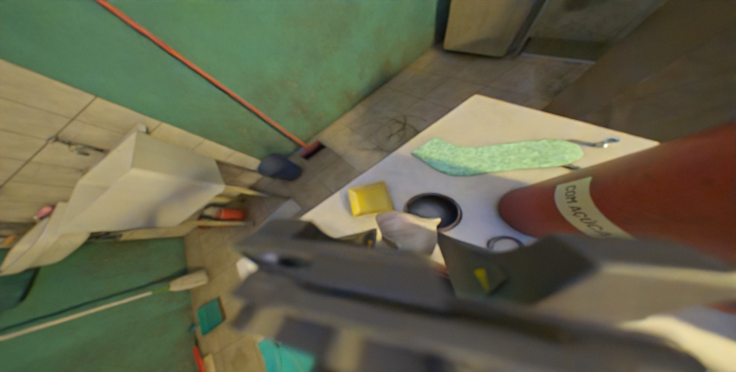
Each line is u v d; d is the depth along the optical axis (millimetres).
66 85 638
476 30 1075
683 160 74
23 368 756
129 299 1026
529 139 256
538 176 234
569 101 658
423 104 1243
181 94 834
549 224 152
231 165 1184
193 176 787
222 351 1081
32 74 585
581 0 754
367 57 1193
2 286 840
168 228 1519
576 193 120
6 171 734
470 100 318
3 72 555
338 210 333
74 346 875
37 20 520
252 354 1002
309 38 924
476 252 68
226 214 1334
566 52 956
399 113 1295
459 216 201
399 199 295
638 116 411
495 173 255
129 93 741
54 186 861
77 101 682
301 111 1267
